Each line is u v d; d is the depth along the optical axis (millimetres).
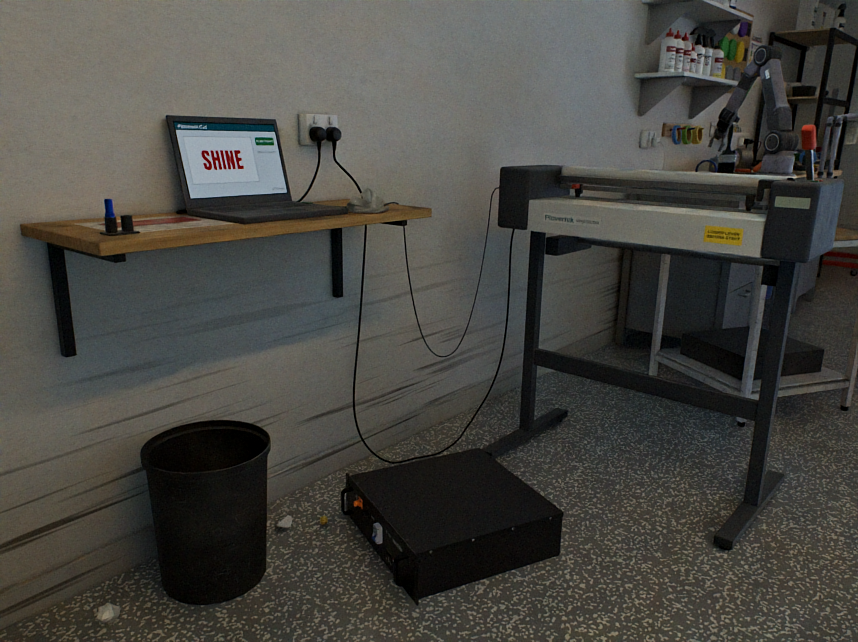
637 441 2649
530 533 1853
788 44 5275
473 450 2239
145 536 1843
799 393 2867
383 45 2185
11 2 1405
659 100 3568
